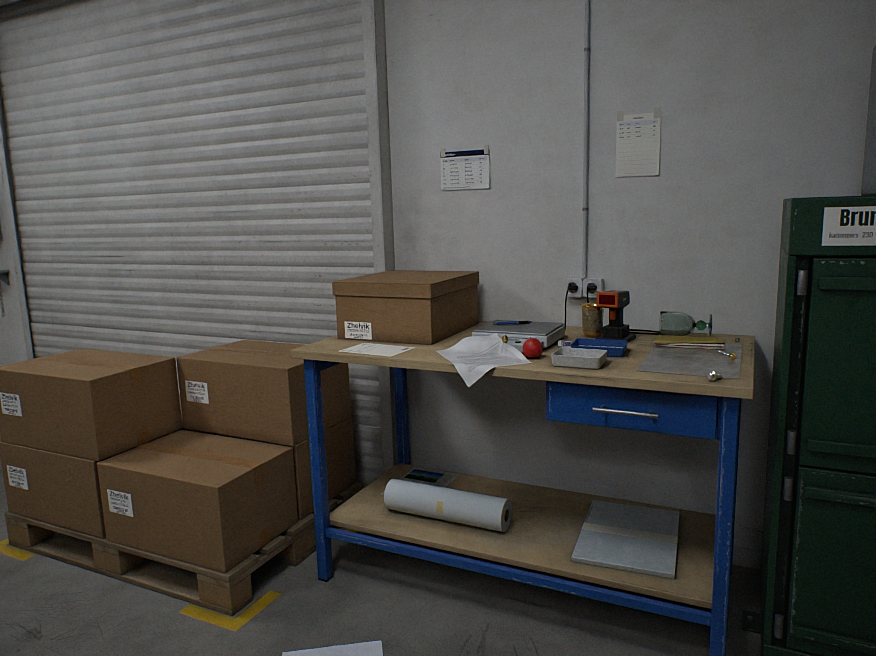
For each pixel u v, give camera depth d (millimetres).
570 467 2566
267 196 2932
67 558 2478
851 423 1587
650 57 2190
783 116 2051
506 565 2381
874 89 1772
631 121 2248
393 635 2004
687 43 2134
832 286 1543
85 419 2306
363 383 2855
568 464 2567
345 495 2691
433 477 2644
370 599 2195
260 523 2260
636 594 2180
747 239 2155
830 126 2002
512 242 2513
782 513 1726
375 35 2530
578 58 2292
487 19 2409
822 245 1548
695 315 2266
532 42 2352
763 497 2270
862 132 1969
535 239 2471
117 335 3509
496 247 2545
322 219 2830
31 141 3588
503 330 2117
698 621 1751
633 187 2284
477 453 2738
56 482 2434
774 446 1732
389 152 2670
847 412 1586
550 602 2149
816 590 1686
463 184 2557
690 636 1960
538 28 2334
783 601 1763
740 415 2257
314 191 2817
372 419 2865
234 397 2496
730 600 2132
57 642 2017
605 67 2257
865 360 1551
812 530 1666
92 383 2275
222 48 2930
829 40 1966
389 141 2665
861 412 1573
